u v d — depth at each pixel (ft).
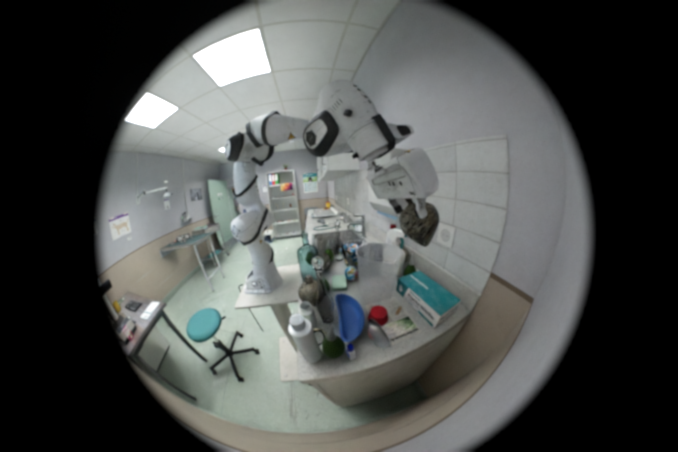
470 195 1.119
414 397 1.623
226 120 3.920
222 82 1.674
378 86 2.132
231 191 17.998
